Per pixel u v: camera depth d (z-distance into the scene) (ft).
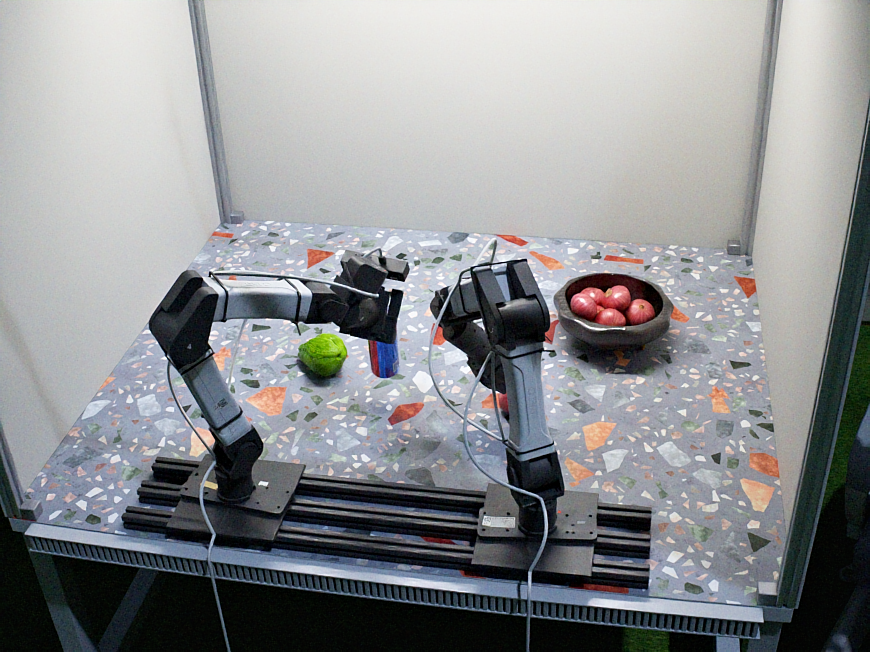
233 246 8.965
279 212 9.271
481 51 8.192
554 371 7.315
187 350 5.382
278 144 8.929
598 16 7.885
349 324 6.021
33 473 6.484
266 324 7.930
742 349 7.455
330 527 6.093
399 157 8.788
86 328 7.064
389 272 6.281
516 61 8.182
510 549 5.740
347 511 6.086
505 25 8.052
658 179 8.468
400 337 7.730
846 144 4.967
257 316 5.643
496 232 8.983
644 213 8.643
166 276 8.282
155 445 6.762
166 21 7.960
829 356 4.626
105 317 7.323
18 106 6.080
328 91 8.598
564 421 6.849
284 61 8.532
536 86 8.257
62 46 6.513
